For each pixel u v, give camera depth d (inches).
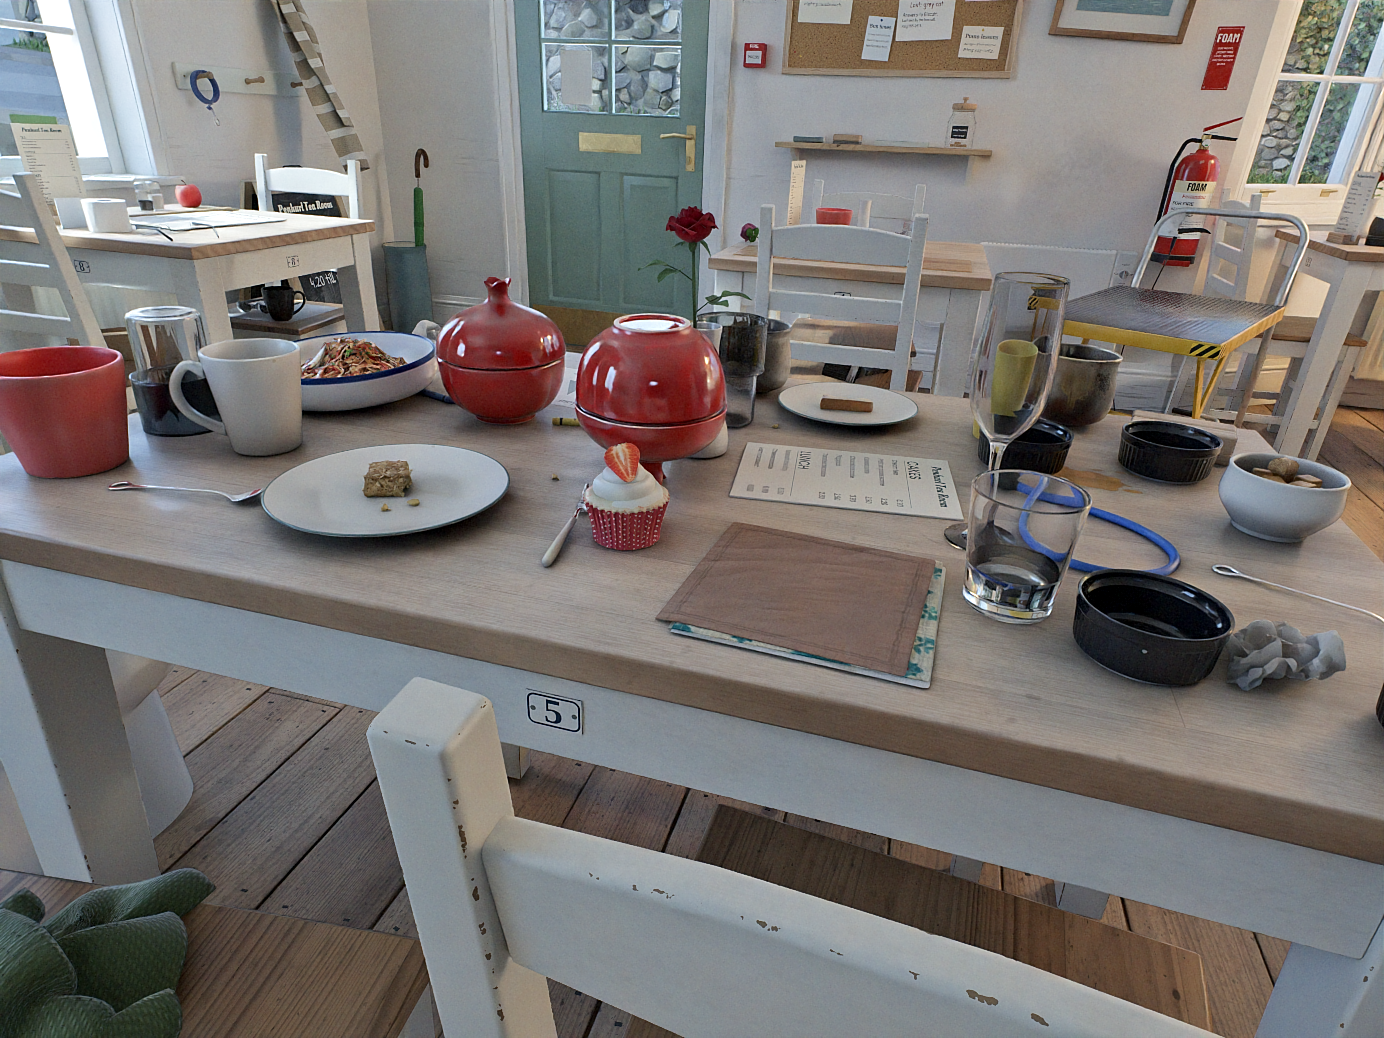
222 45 126.28
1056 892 51.12
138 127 116.12
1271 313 92.02
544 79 151.09
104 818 34.20
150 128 116.31
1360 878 18.86
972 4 128.23
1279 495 27.76
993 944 27.58
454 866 10.41
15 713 31.11
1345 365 116.58
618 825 55.13
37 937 22.97
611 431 28.27
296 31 132.45
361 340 38.92
